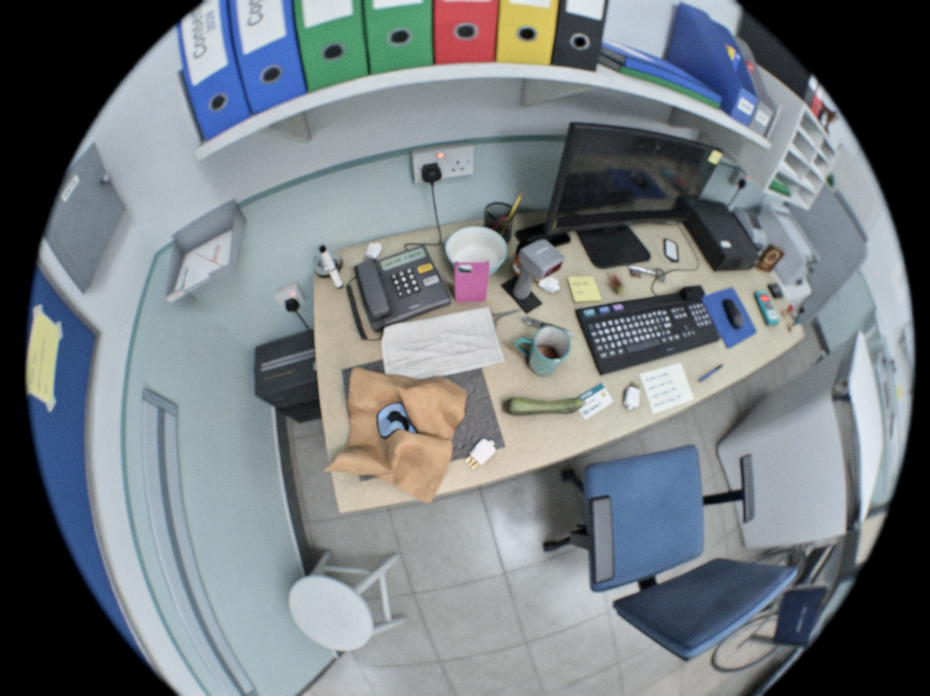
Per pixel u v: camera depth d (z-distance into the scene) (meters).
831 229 0.718
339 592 0.768
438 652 1.014
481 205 0.920
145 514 0.368
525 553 1.226
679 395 0.735
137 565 0.246
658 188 0.691
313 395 1.178
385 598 0.995
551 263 0.641
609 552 0.649
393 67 0.276
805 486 0.712
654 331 0.786
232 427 0.940
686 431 1.436
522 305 0.820
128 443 0.393
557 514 1.295
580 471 1.370
